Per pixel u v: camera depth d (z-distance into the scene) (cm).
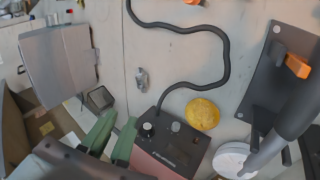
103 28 34.5
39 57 26.9
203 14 18.0
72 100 82.1
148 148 23.1
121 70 37.1
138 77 29.5
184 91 26.7
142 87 30.4
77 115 70.7
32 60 25.4
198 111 22.6
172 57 25.1
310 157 8.3
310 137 10.4
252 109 17.1
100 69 44.9
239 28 15.7
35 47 25.1
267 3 11.7
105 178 6.8
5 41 51.1
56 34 28.8
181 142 24.8
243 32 15.5
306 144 9.9
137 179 7.5
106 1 29.3
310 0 7.8
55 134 60.0
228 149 21.7
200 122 22.8
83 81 42.1
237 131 22.3
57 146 7.4
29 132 56.5
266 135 11.6
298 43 10.6
